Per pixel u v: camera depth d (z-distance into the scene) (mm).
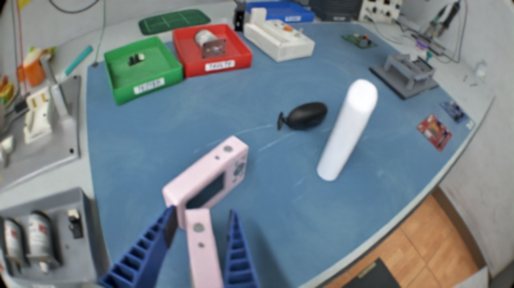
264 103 403
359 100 242
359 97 244
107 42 507
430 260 1032
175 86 407
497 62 693
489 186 908
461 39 810
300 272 238
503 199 794
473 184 1027
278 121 375
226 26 529
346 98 255
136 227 245
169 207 186
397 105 461
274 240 260
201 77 431
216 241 251
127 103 369
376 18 795
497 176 844
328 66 513
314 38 602
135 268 128
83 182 268
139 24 573
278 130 352
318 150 352
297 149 349
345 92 457
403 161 360
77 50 482
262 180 309
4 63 374
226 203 283
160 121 352
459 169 1117
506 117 730
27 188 234
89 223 219
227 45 510
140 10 634
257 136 355
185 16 616
